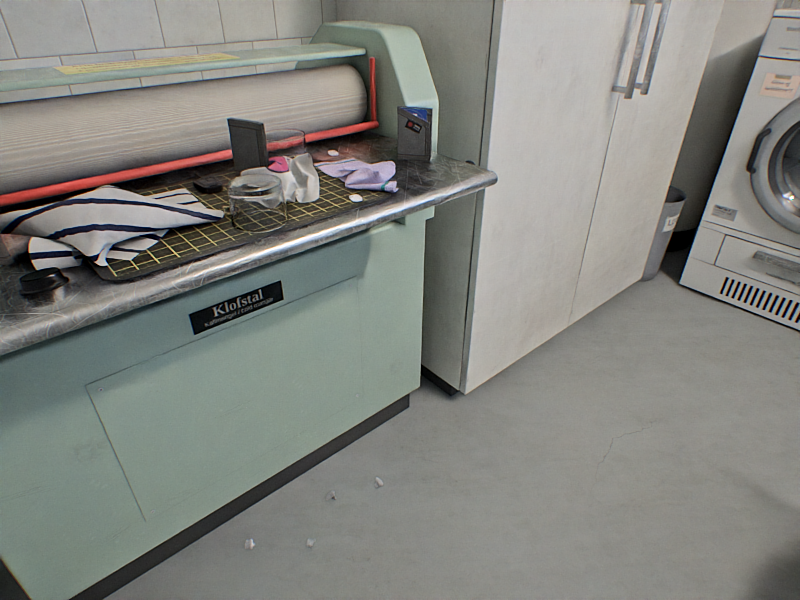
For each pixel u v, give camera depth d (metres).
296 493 1.406
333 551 1.265
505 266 1.481
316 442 1.392
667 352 1.939
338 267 1.179
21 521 0.924
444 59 1.221
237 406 1.148
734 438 1.579
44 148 0.792
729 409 1.685
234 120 0.854
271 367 1.167
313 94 1.061
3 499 0.886
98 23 1.120
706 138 2.297
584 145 1.492
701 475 1.462
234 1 1.282
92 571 1.075
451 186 0.891
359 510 1.362
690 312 2.170
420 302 1.440
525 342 1.777
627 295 2.284
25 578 0.978
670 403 1.708
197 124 0.927
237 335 1.067
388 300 1.345
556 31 1.197
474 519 1.341
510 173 1.309
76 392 0.893
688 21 1.596
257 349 1.118
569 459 1.508
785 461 1.505
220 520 1.313
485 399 1.720
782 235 1.968
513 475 1.459
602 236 1.834
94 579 1.087
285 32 1.399
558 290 1.779
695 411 1.677
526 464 1.492
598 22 1.290
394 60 1.065
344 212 0.783
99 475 0.991
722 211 2.099
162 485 1.100
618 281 2.120
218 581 1.201
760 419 1.647
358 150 1.066
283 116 1.031
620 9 1.330
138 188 0.872
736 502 1.387
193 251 0.668
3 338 0.522
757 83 1.859
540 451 1.533
